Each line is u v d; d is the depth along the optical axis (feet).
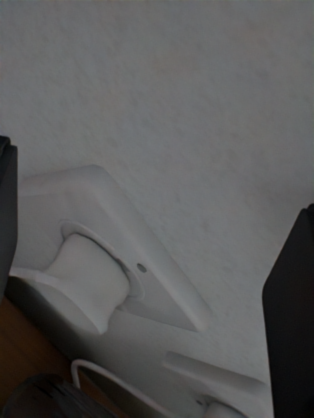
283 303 0.355
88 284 0.628
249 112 0.349
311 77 0.292
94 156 0.550
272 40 0.291
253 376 0.747
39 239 0.945
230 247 0.505
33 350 1.309
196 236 0.534
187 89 0.374
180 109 0.397
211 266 0.563
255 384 0.742
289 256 0.359
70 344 1.687
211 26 0.313
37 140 0.617
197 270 0.594
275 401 0.335
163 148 0.453
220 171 0.423
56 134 0.570
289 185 0.378
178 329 0.803
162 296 0.643
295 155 0.350
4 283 0.352
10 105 0.594
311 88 0.298
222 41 0.317
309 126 0.321
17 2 0.426
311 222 0.333
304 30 0.270
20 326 1.287
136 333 0.992
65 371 1.371
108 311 0.648
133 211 0.576
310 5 0.256
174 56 0.356
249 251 0.487
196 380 0.852
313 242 0.320
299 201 0.384
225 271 0.550
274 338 0.361
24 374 1.288
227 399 0.822
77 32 0.406
